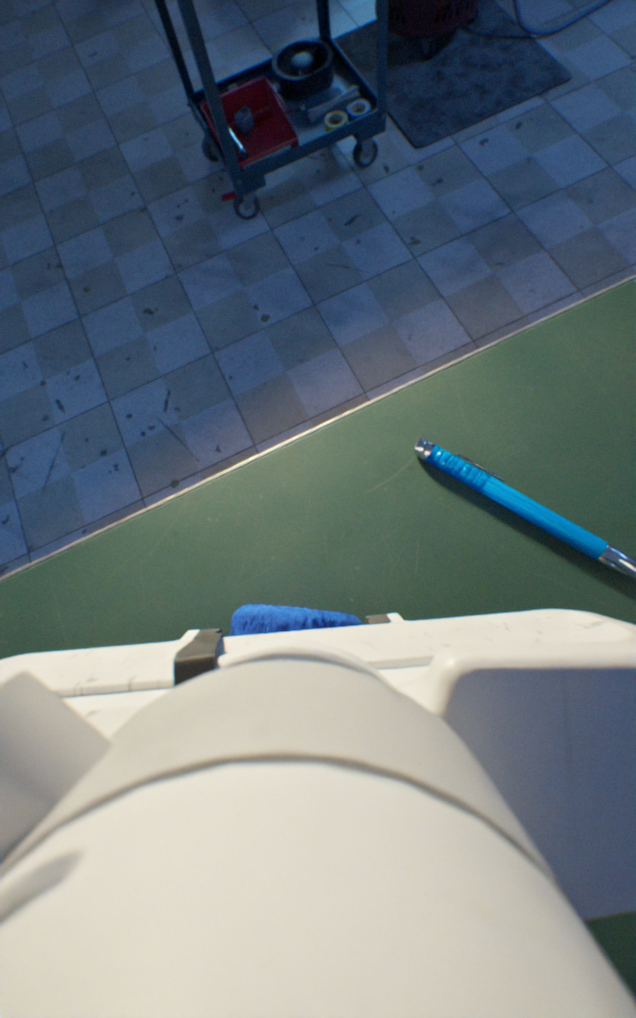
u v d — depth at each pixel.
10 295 1.419
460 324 1.215
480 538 0.251
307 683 0.066
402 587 0.248
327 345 1.241
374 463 0.271
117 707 0.116
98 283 1.395
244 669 0.072
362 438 0.276
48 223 1.495
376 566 0.253
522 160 1.358
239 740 0.050
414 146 1.418
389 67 1.528
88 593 0.266
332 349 1.235
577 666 0.095
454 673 0.094
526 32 1.485
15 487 1.215
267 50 1.634
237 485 0.276
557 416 0.267
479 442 0.267
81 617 0.262
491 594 0.242
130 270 1.396
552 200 1.303
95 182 1.528
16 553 1.157
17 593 0.271
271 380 1.227
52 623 0.263
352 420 0.280
